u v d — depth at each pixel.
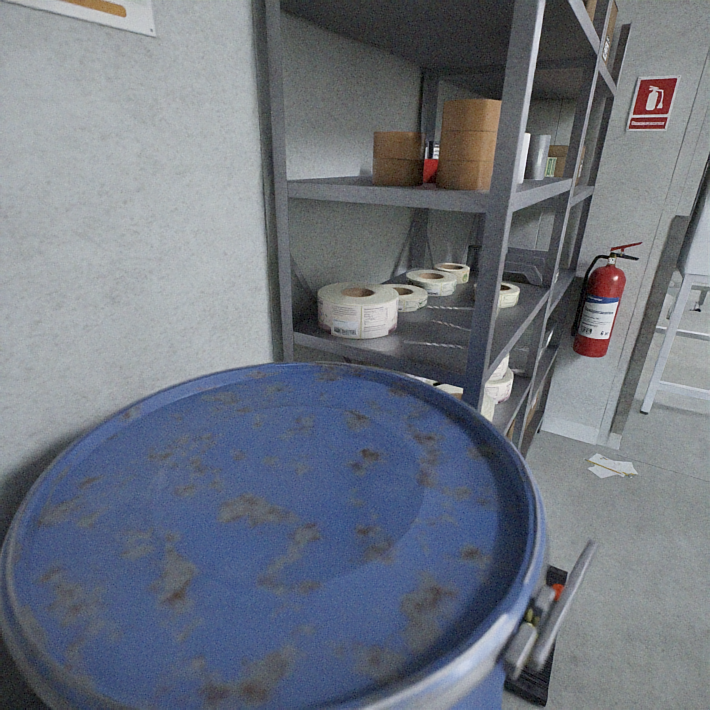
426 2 0.817
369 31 1.022
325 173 1.153
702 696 1.310
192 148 0.804
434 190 0.804
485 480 0.561
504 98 0.696
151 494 0.524
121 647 0.365
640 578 1.673
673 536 1.862
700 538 1.855
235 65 0.842
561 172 1.711
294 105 1.001
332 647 0.368
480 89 1.747
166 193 0.780
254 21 0.857
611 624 1.506
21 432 0.666
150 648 0.365
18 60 0.563
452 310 1.265
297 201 1.084
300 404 0.719
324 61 1.053
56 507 0.505
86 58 0.627
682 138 1.836
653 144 1.890
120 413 0.646
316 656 0.362
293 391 0.758
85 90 0.635
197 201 0.839
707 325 4.230
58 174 0.630
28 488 0.693
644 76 1.828
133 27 0.667
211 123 0.826
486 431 0.636
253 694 0.336
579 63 1.273
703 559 1.758
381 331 1.067
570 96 1.897
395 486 0.547
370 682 0.345
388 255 1.567
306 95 1.026
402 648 0.369
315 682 0.344
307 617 0.392
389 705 0.312
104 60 0.647
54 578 0.422
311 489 0.540
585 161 2.032
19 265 0.614
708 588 1.640
